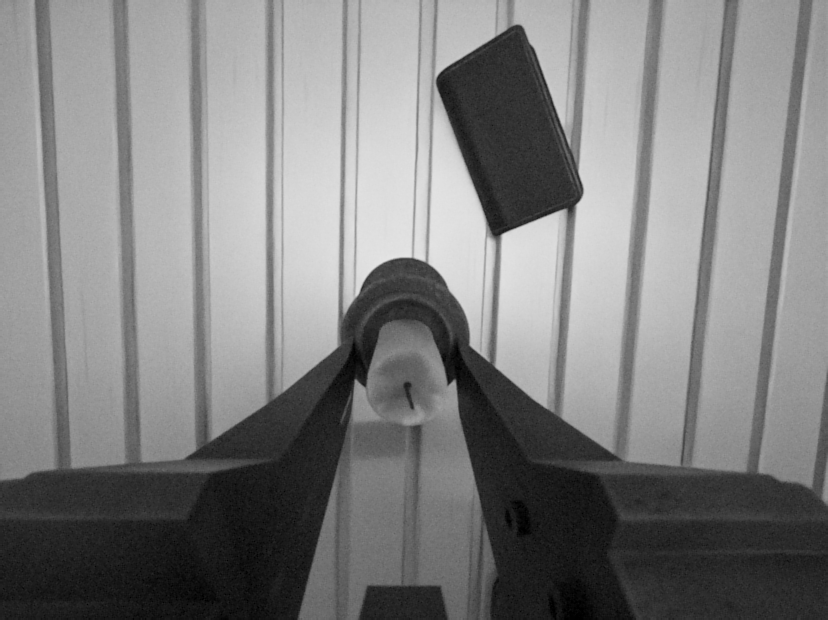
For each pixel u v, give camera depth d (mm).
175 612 53
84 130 251
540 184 231
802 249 265
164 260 260
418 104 254
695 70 253
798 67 260
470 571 284
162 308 262
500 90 227
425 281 128
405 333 88
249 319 264
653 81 258
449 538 280
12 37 246
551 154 225
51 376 266
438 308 123
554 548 64
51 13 245
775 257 272
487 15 248
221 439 76
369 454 274
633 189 260
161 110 251
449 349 123
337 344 266
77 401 267
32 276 259
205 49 249
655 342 269
